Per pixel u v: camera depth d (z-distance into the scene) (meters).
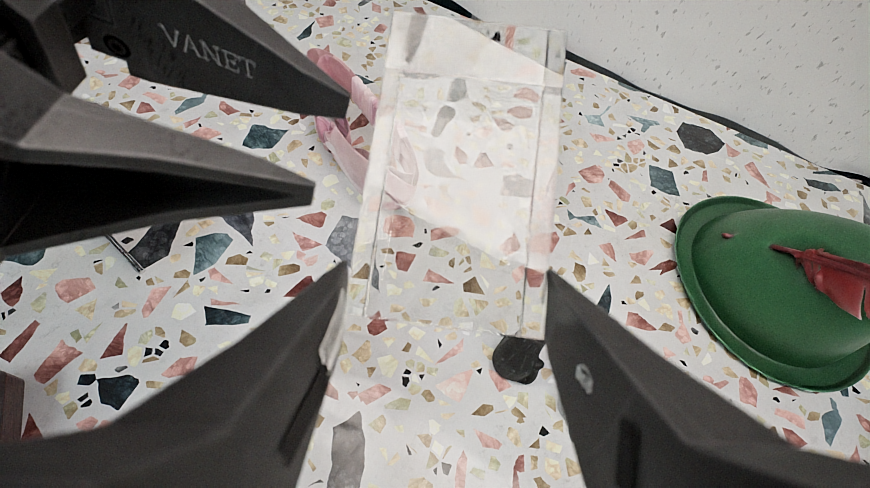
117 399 0.375
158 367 0.392
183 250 0.453
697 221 0.560
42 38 0.111
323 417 0.388
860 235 0.414
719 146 0.646
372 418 0.393
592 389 0.087
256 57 0.135
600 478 0.085
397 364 0.421
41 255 0.431
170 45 0.141
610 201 0.563
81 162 0.097
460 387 0.417
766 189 0.612
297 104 0.145
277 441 0.077
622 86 0.690
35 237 0.117
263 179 0.114
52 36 0.114
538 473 0.388
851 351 0.449
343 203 0.508
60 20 0.115
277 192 0.123
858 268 0.382
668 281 0.511
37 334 0.393
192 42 0.138
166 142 0.104
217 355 0.074
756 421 0.066
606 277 0.503
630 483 0.075
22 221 0.120
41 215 0.121
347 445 0.380
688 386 0.073
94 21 0.140
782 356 0.464
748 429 0.065
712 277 0.495
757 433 0.064
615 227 0.542
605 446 0.083
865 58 0.547
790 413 0.447
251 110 0.564
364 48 0.656
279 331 0.081
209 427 0.060
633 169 0.598
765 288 0.448
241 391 0.066
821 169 0.649
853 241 0.412
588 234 0.531
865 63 0.550
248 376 0.070
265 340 0.079
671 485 0.065
